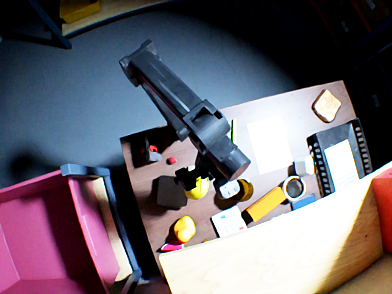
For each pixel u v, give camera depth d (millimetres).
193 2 1790
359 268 450
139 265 985
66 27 1516
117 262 901
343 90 943
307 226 461
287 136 911
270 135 908
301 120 920
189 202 876
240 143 904
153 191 877
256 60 1738
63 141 1637
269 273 449
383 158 1577
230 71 1722
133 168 885
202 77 1711
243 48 1747
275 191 830
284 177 893
